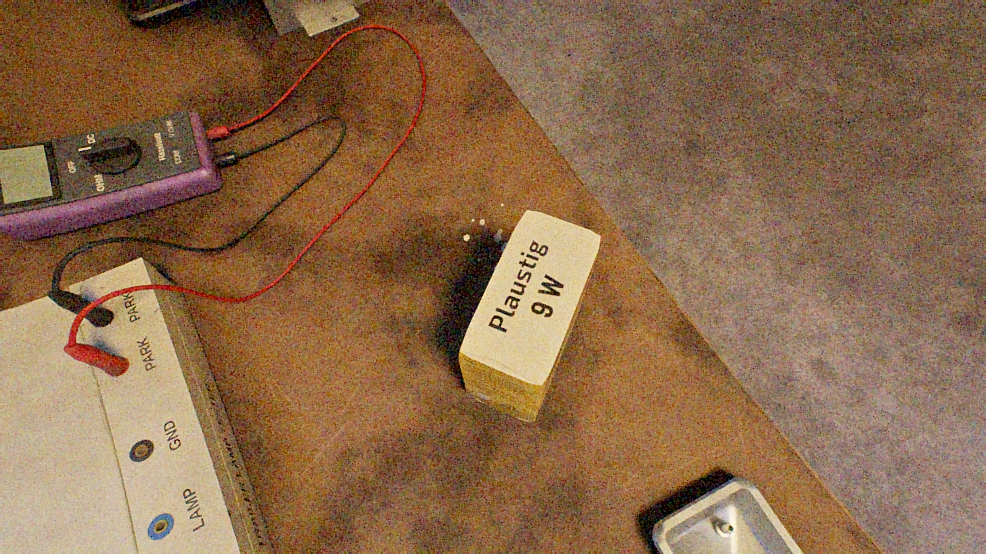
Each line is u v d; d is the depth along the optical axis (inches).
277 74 24.91
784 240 61.70
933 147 66.32
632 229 62.68
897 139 67.00
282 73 24.94
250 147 23.21
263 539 16.31
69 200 20.45
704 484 17.32
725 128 68.46
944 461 52.04
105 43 25.61
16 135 23.42
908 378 55.08
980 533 49.93
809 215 62.98
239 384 18.92
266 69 25.05
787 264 60.44
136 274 18.01
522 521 16.94
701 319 57.90
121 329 17.22
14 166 20.92
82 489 15.34
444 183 22.32
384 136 23.38
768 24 75.54
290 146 23.21
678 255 61.15
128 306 17.52
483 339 14.54
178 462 15.52
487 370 14.66
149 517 14.97
